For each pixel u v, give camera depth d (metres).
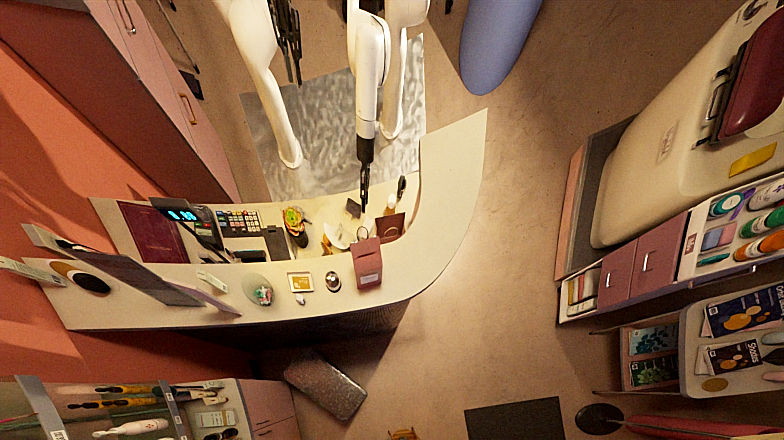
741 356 1.593
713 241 1.366
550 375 2.078
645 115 1.630
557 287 1.995
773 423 2.119
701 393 1.646
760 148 1.469
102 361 1.085
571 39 1.853
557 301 2.007
